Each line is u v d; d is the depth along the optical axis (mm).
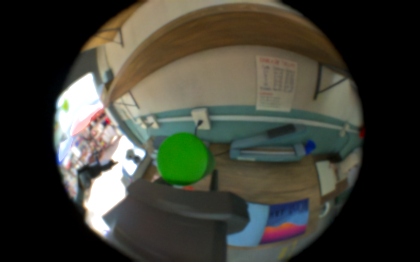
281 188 253
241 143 378
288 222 108
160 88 370
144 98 445
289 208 161
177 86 347
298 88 189
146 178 429
